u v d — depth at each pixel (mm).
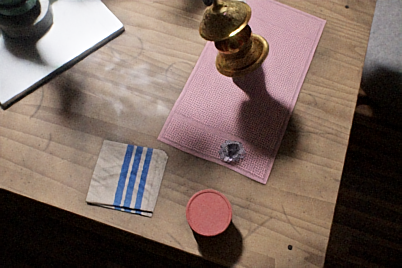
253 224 882
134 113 957
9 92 931
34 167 890
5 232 1641
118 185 886
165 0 1086
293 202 907
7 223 1654
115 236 1669
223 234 869
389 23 1533
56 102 952
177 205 884
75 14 1024
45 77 958
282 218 892
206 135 947
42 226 1661
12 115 931
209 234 793
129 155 913
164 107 969
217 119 965
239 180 916
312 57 1055
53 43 988
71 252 1632
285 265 855
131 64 1005
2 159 891
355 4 1132
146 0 1081
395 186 1846
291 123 979
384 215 1791
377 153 1900
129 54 1015
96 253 1638
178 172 912
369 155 1893
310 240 879
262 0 1108
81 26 1013
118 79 987
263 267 850
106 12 1034
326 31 1089
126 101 967
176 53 1027
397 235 1763
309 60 1047
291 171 934
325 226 892
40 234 1648
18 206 1683
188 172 914
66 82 973
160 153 921
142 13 1064
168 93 983
